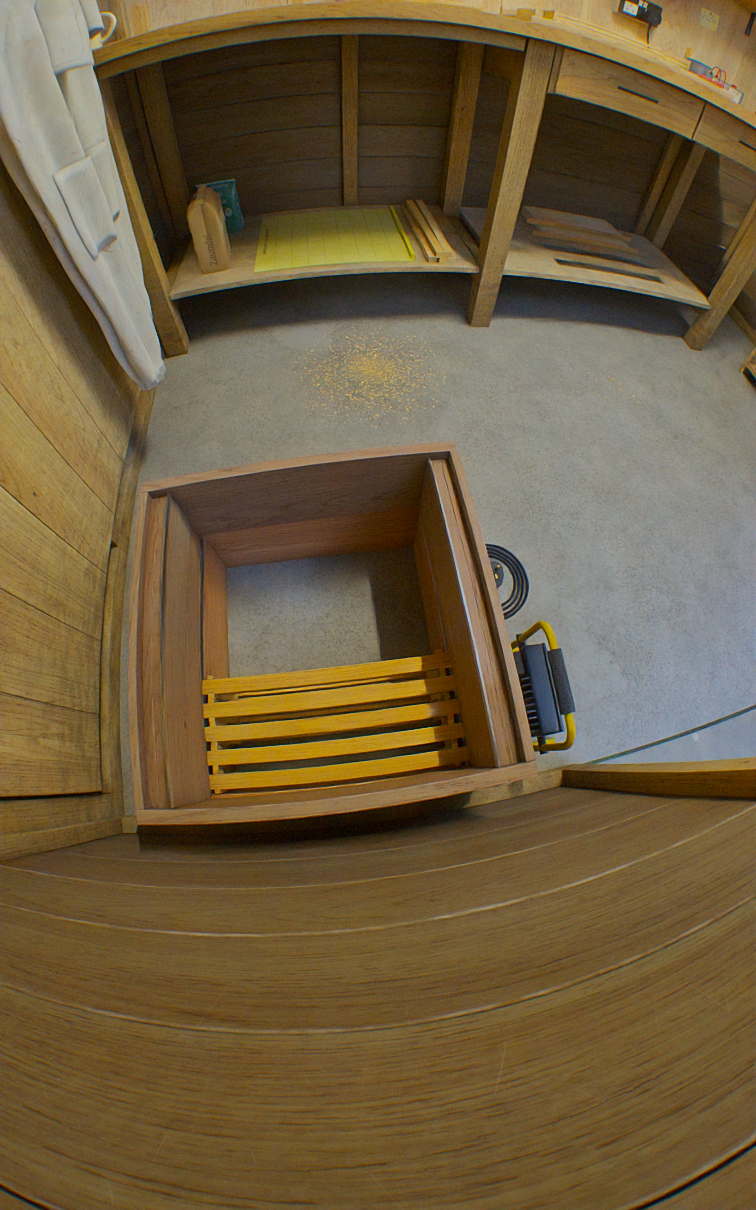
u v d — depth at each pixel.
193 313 1.172
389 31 0.381
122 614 0.804
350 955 0.192
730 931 0.117
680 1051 0.063
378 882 0.328
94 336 0.663
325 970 0.175
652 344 1.208
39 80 0.180
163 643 0.502
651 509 0.941
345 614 0.822
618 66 0.398
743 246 0.819
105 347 0.712
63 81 0.220
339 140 0.923
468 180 1.093
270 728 0.599
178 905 0.276
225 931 0.228
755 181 0.867
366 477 0.634
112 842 0.524
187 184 0.963
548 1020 0.105
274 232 1.039
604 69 0.414
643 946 0.137
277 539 0.771
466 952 0.179
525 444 0.991
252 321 1.147
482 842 0.415
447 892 0.280
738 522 0.947
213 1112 0.064
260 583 0.839
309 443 0.969
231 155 0.906
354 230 1.043
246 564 0.845
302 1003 0.141
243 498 0.629
